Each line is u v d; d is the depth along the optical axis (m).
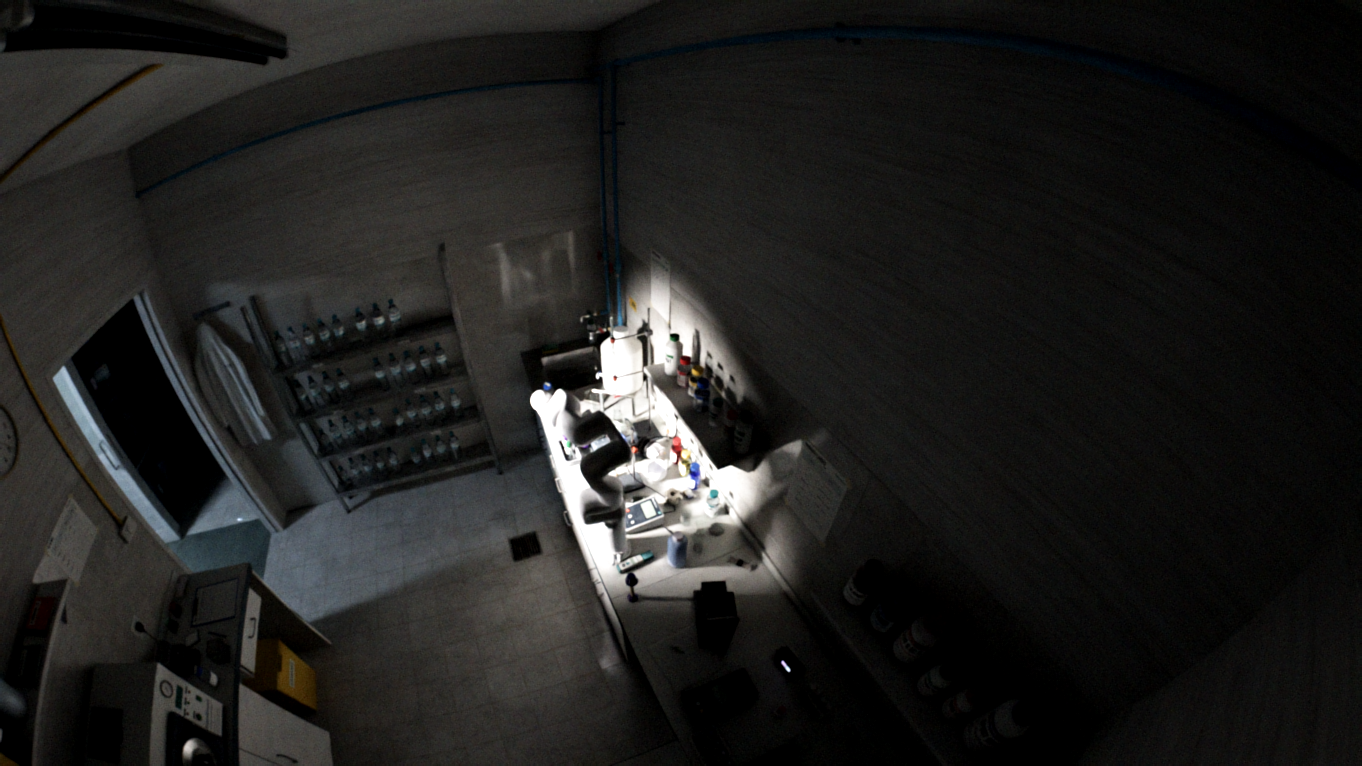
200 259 1.518
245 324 1.853
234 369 1.864
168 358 1.484
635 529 1.768
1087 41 0.338
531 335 2.865
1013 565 0.684
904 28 0.561
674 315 1.953
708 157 1.381
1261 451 0.238
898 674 0.831
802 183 1.026
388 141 1.827
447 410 2.856
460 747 1.564
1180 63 0.225
